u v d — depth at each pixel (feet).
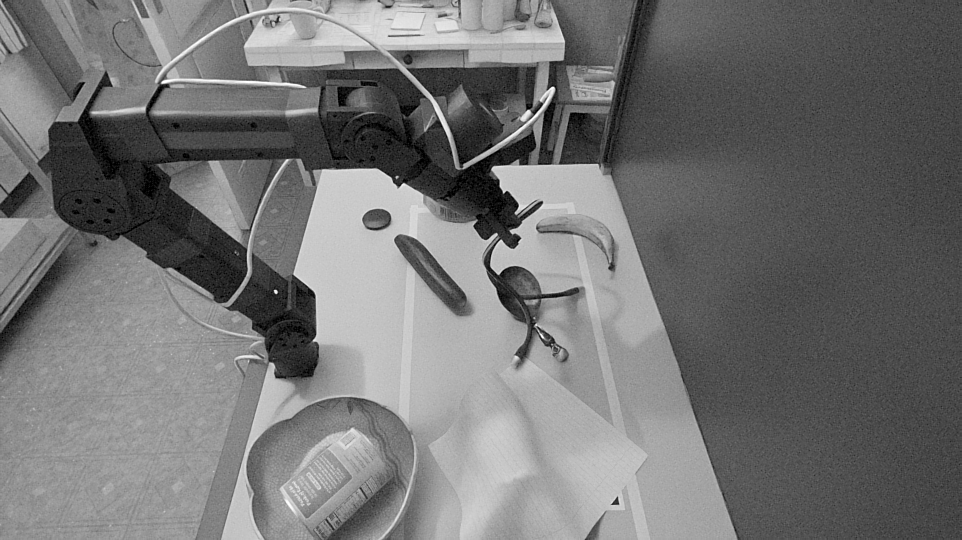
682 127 2.281
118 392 5.397
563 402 2.269
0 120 5.467
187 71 5.557
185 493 4.703
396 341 2.487
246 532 1.902
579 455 2.106
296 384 2.324
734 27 1.825
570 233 3.011
